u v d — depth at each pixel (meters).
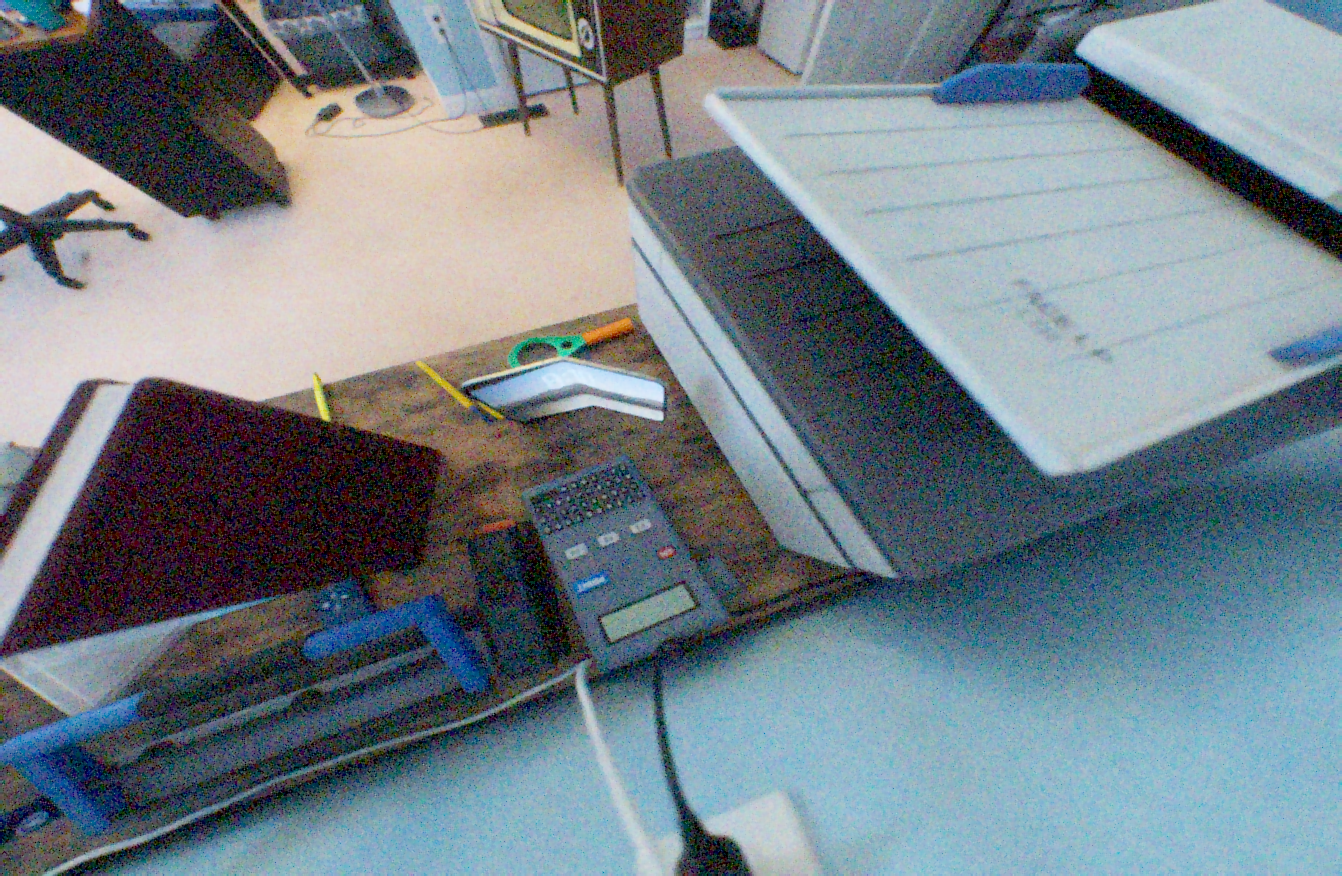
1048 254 0.145
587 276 1.364
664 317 0.304
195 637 0.306
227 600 0.180
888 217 0.142
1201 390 0.123
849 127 0.168
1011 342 0.120
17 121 1.731
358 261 1.400
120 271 1.393
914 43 1.166
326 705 0.243
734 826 0.139
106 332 1.293
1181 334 0.135
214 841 0.259
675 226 0.216
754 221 0.217
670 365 0.374
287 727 0.259
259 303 1.333
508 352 0.403
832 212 0.138
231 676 0.226
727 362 0.219
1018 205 0.159
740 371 0.207
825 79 1.182
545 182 1.548
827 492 0.181
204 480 0.173
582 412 0.376
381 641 0.299
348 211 1.497
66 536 0.133
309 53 1.663
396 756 0.301
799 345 0.186
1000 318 0.125
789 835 0.129
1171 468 0.161
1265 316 0.147
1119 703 0.143
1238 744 0.116
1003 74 0.186
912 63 1.221
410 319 1.301
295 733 0.257
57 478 0.143
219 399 0.181
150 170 1.239
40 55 0.954
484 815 0.196
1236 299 0.150
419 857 0.181
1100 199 0.171
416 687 0.267
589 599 0.276
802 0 1.575
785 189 0.144
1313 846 0.089
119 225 1.368
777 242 0.211
